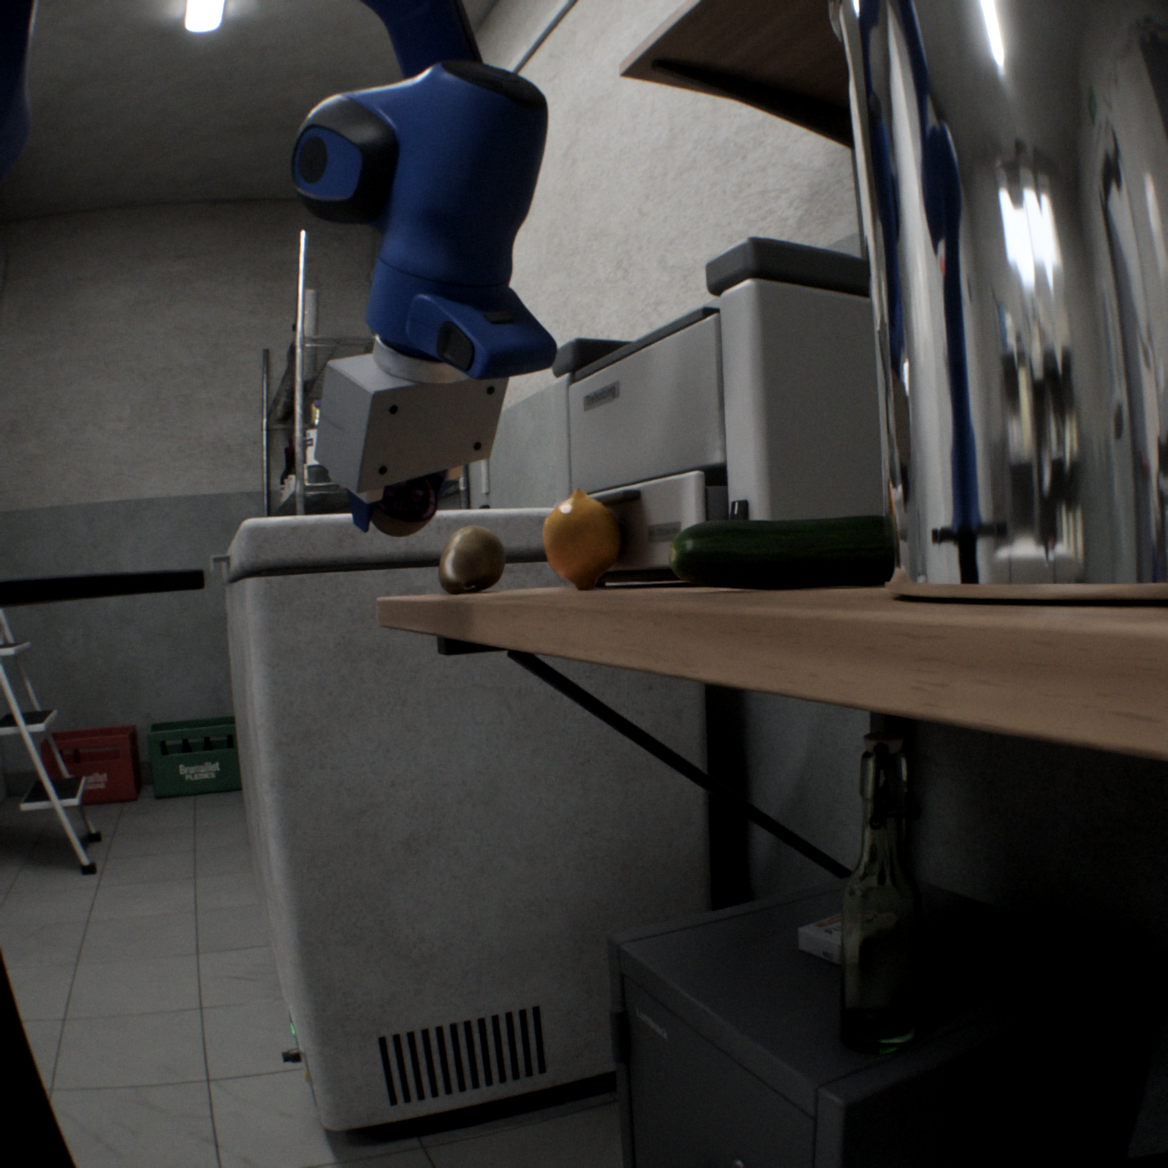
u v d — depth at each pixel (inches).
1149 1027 31.64
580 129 71.34
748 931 35.54
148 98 93.96
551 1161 45.10
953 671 8.84
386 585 43.54
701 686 52.25
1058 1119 27.89
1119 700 7.11
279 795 41.75
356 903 43.78
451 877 46.06
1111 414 9.08
